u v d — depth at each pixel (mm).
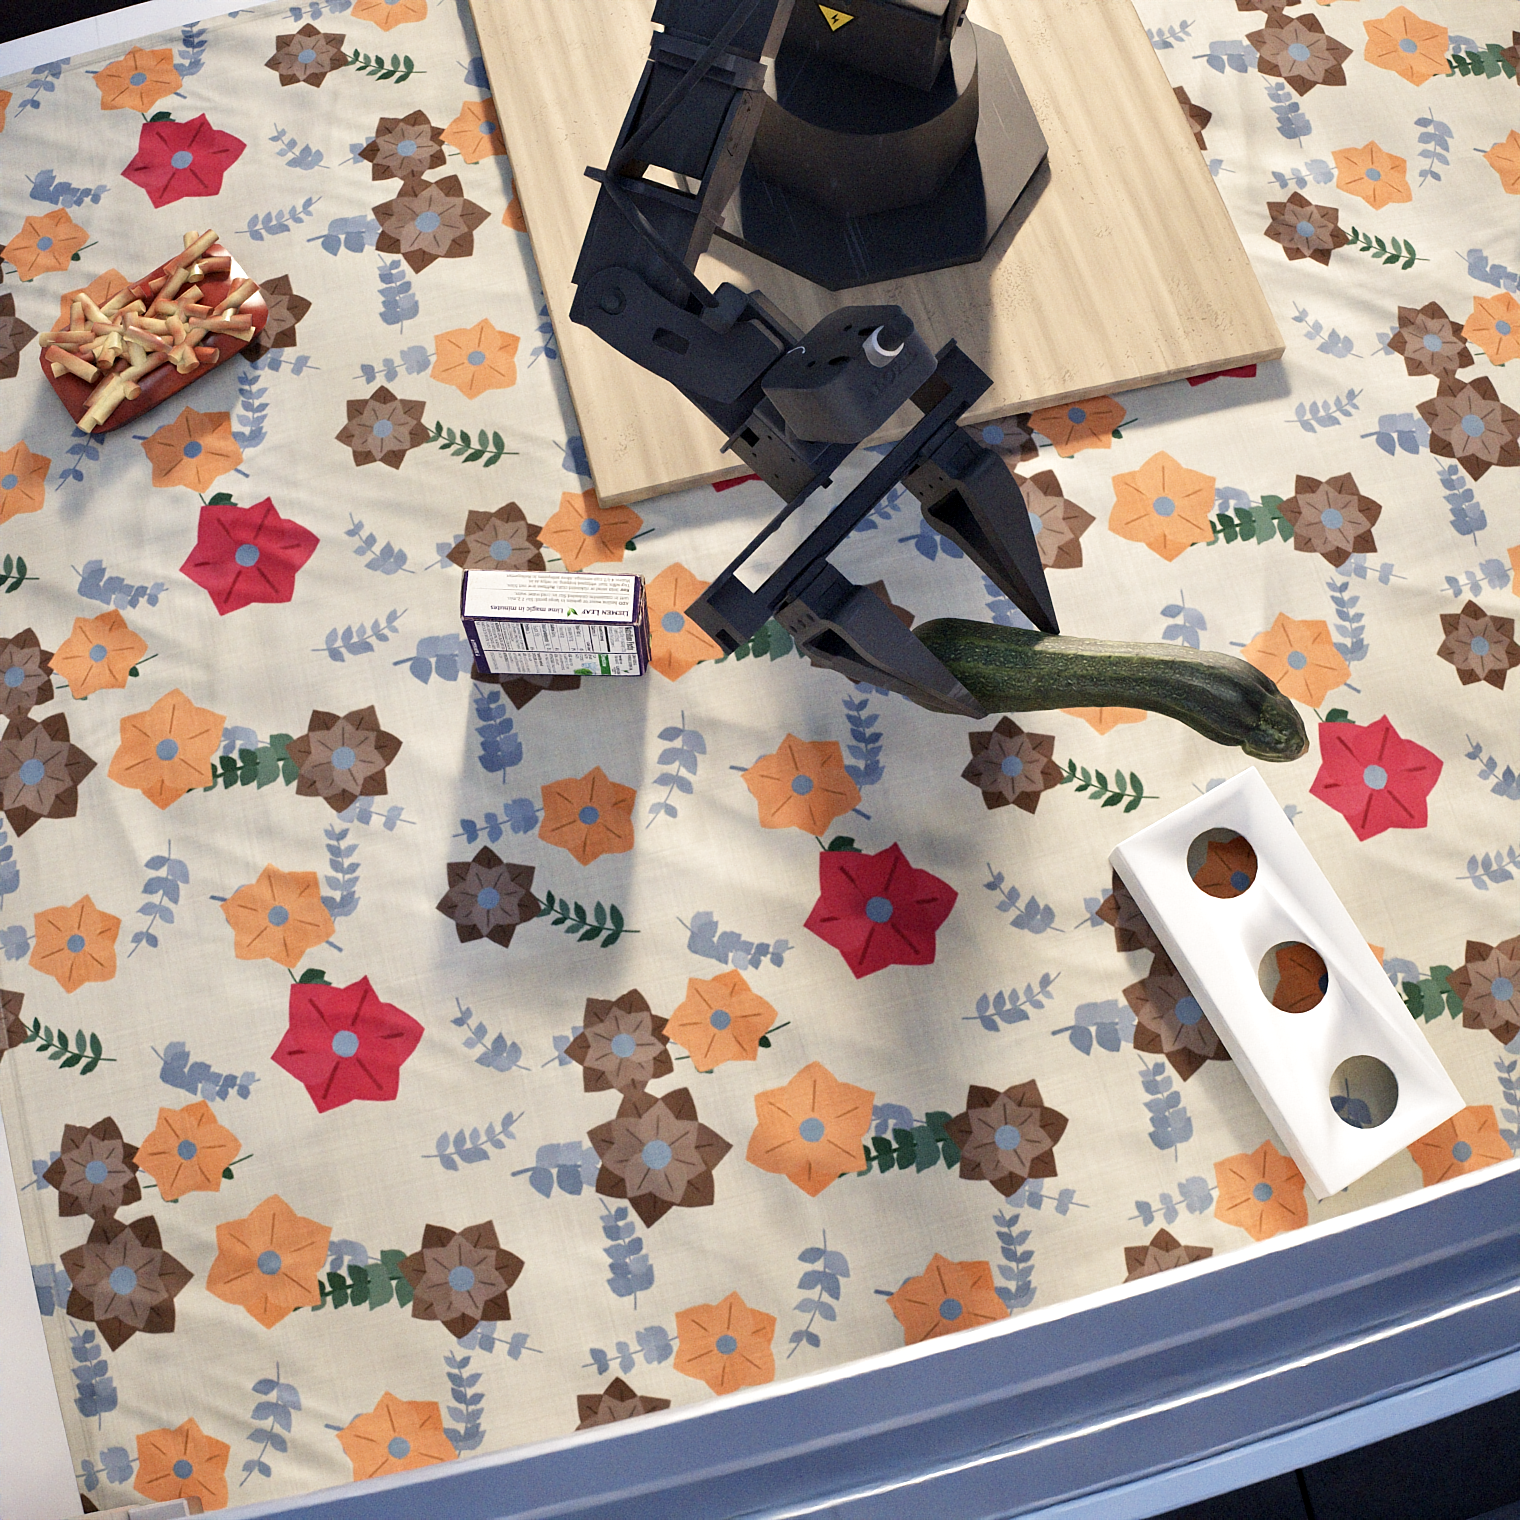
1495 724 978
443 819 964
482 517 1012
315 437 1026
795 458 727
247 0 1120
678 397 1017
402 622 995
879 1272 899
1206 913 926
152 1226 904
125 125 1090
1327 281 1056
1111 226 1050
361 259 1059
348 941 946
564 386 1034
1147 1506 281
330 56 1102
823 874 956
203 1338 889
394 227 1065
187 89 1097
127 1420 876
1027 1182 911
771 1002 937
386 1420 878
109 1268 898
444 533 1009
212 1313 892
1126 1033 932
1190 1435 284
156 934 947
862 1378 287
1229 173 1077
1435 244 1065
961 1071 927
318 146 1083
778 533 1009
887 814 964
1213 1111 920
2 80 1102
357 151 1081
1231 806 941
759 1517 282
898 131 972
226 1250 901
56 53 1111
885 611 736
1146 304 1035
